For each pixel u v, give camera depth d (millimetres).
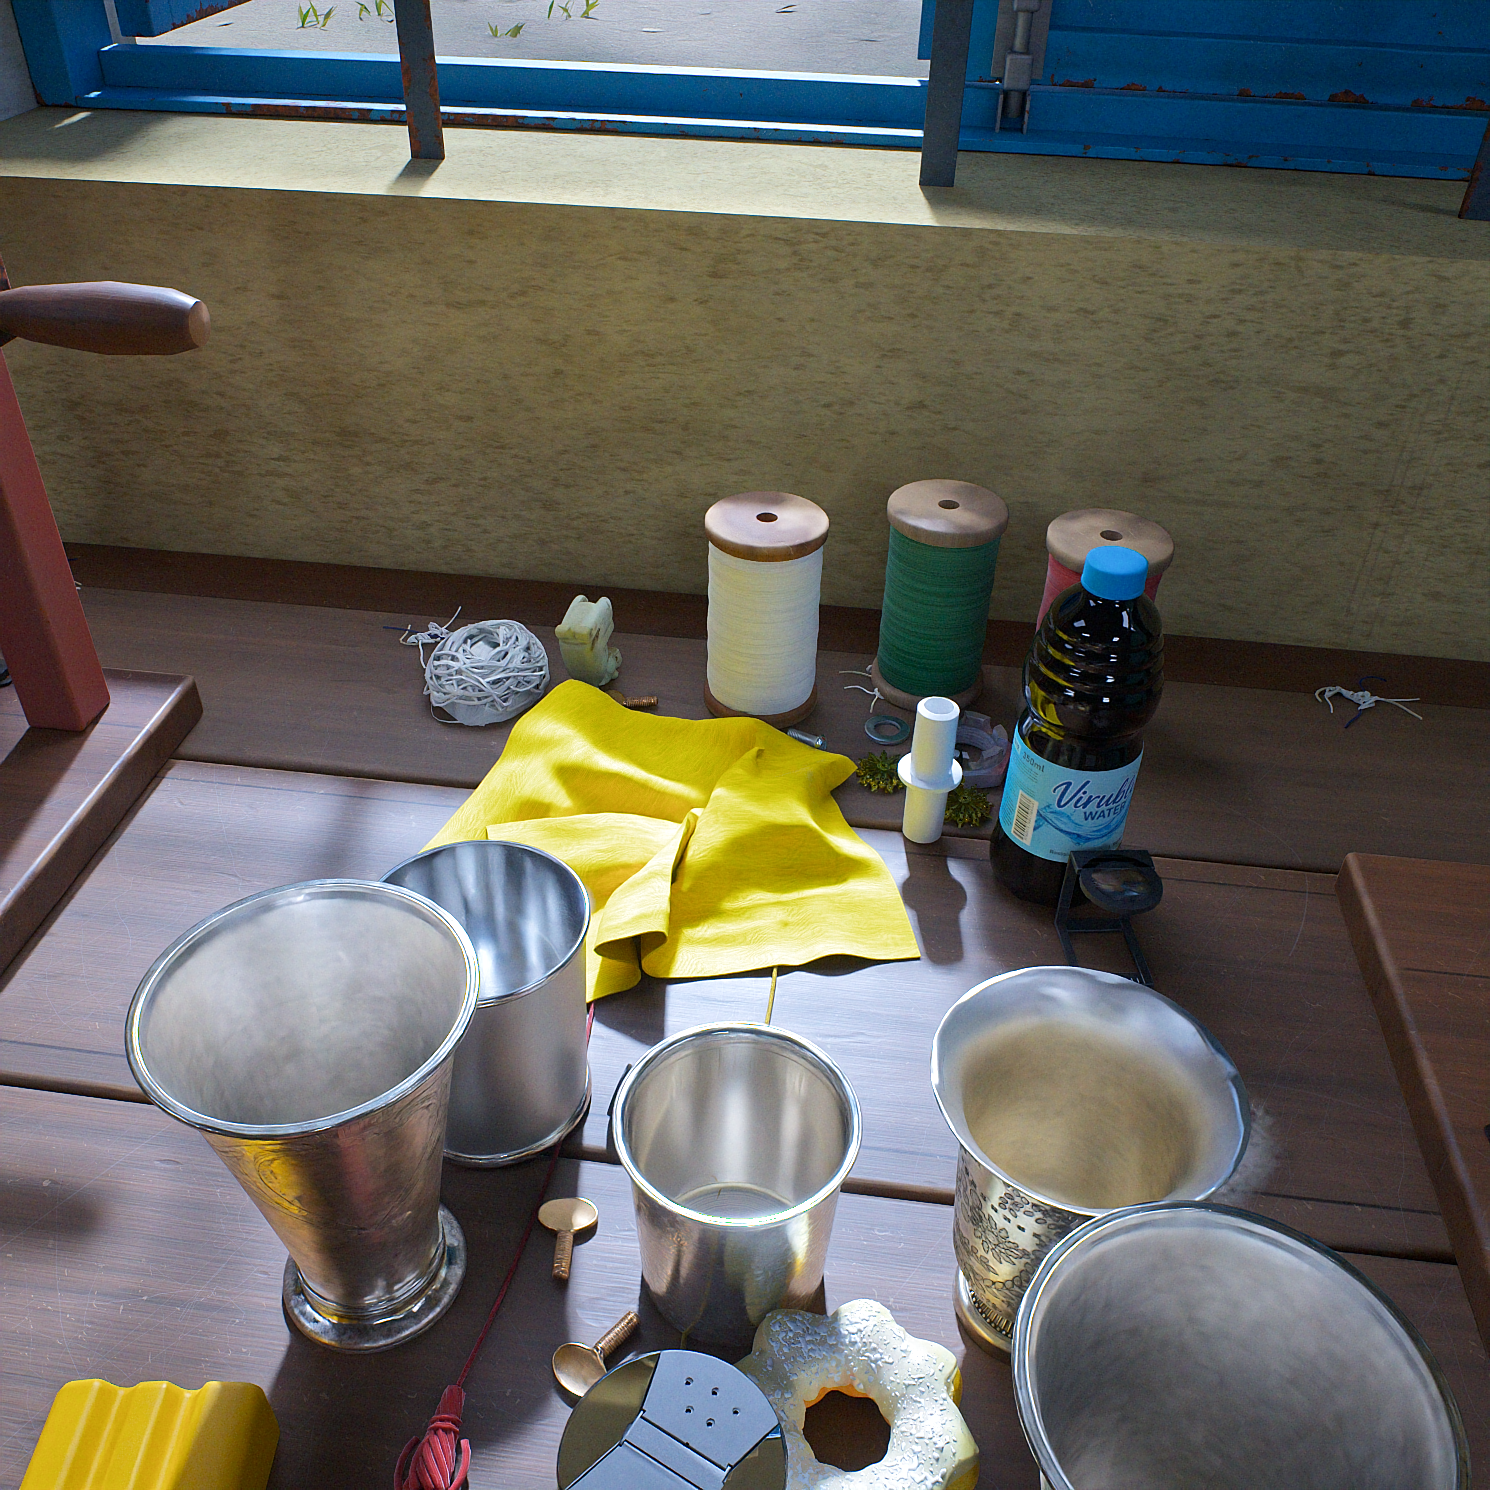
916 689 716
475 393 784
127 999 548
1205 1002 559
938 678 710
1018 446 760
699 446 786
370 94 886
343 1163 359
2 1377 419
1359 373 711
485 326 759
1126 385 731
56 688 632
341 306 762
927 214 710
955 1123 369
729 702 703
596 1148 495
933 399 750
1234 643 786
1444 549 764
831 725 711
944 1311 445
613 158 794
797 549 644
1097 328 715
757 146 825
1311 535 769
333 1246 394
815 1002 555
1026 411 747
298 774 669
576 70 862
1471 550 762
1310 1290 314
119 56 892
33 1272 448
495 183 743
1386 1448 295
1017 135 831
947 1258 460
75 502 865
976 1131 426
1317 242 687
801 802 622
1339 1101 519
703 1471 291
